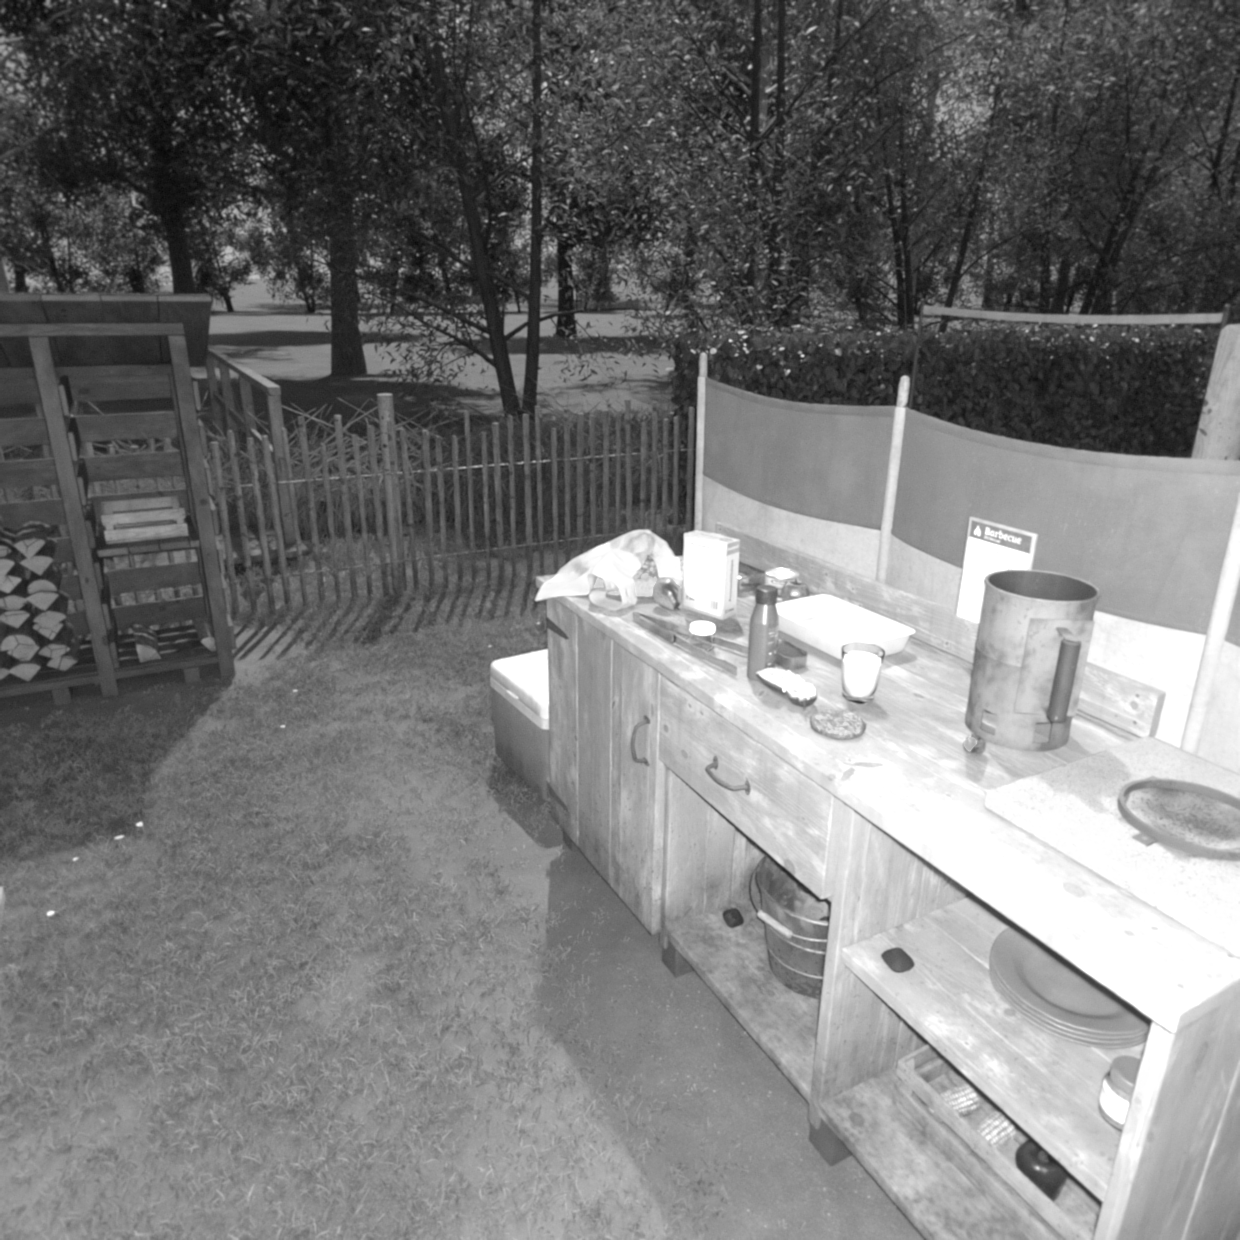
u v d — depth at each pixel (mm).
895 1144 1663
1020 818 1332
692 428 5543
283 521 5540
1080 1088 1337
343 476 4629
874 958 1593
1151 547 1837
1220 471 1704
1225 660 1760
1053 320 4923
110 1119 1827
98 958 2265
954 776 1481
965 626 1930
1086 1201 1554
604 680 2238
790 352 5801
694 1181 1714
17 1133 1807
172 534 3717
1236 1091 1225
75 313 3231
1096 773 1434
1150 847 1244
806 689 1706
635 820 2206
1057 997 1462
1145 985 1038
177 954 2282
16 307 3106
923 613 2030
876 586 2149
